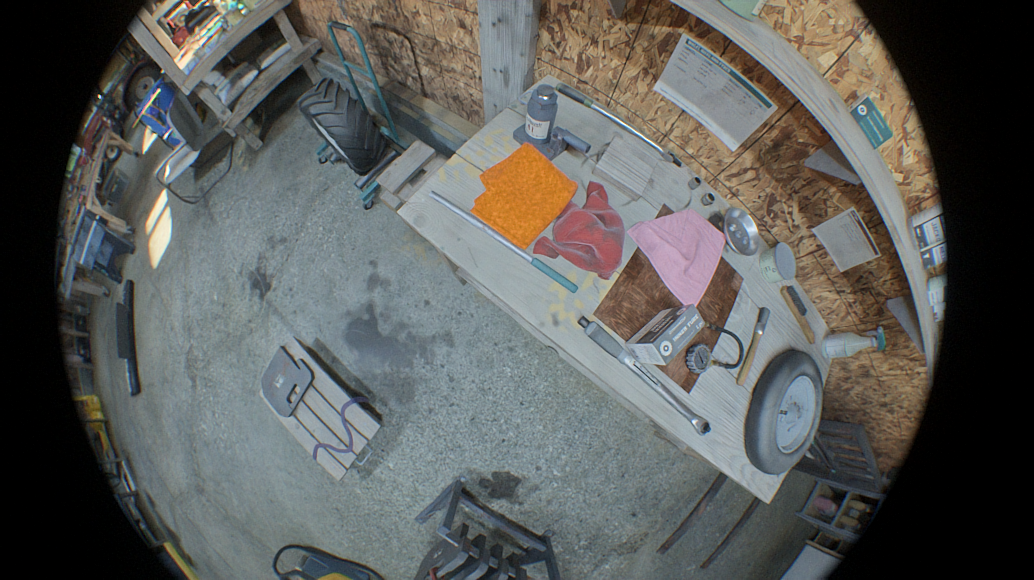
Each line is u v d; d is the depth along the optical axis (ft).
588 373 3.660
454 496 3.641
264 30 5.649
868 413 1.693
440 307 4.965
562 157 2.388
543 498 4.146
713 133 1.958
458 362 4.746
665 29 1.492
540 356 4.774
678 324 1.620
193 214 5.522
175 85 7.899
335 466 3.773
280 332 4.804
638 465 4.256
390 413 4.512
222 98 4.304
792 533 3.174
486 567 2.427
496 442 4.419
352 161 4.220
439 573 2.349
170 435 3.883
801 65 0.750
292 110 6.241
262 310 4.901
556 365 4.736
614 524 3.948
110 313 4.610
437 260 5.162
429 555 2.968
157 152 6.497
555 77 2.728
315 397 4.061
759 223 2.219
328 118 3.602
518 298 2.100
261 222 5.387
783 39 0.820
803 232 1.791
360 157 4.315
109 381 3.854
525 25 2.126
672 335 1.604
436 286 5.051
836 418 2.540
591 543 3.850
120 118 5.745
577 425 4.482
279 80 5.013
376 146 4.370
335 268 5.123
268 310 4.905
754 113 1.482
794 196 1.665
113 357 4.171
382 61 4.546
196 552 2.675
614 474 4.231
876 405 1.491
